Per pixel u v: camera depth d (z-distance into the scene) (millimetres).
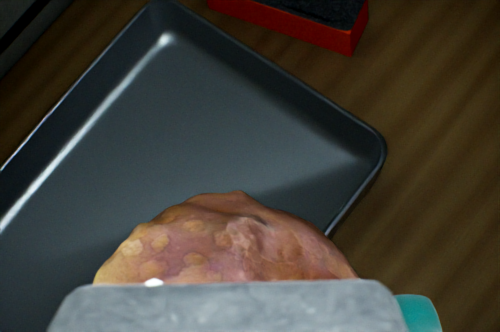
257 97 526
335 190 501
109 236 506
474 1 537
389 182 502
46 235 510
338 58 533
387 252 488
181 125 526
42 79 551
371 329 78
